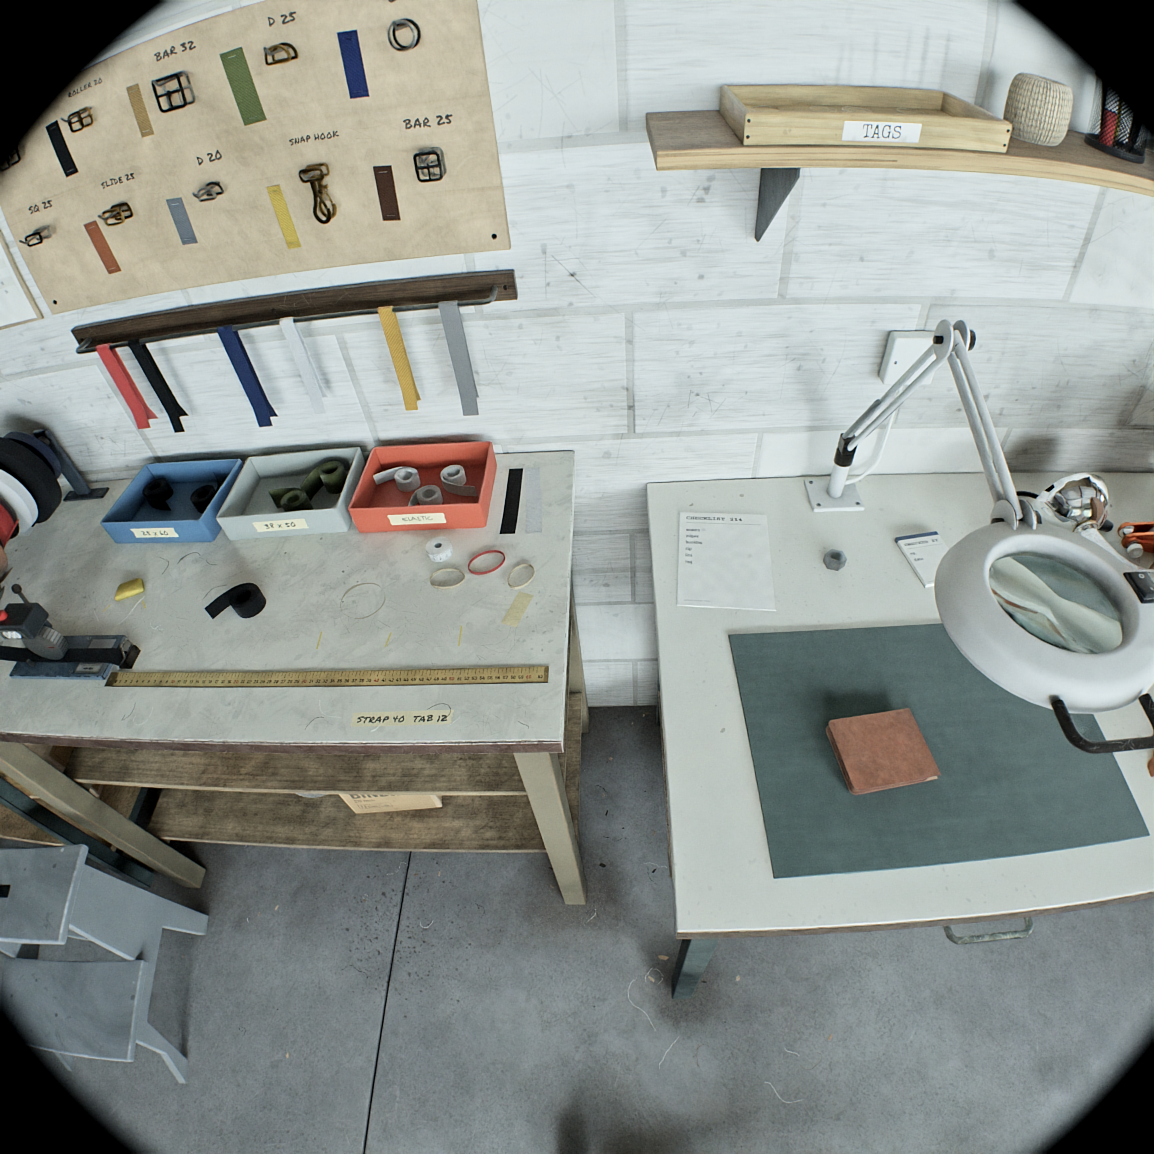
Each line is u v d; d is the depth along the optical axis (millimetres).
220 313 891
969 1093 1094
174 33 607
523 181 779
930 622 899
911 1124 1074
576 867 1213
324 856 1527
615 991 1295
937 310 890
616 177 774
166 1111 1139
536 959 1348
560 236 833
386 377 998
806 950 1318
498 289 871
